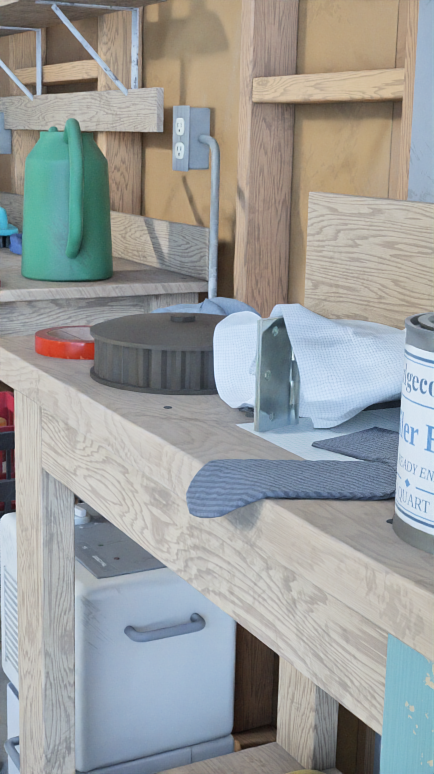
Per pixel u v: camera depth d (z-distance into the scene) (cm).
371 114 168.2
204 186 217.3
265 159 185.7
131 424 90.1
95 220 189.6
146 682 155.8
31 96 266.8
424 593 57.9
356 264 133.5
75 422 101.2
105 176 191.0
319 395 85.0
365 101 165.5
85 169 187.0
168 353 100.1
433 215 120.3
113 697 153.8
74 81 258.7
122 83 236.0
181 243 202.5
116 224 228.0
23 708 132.9
